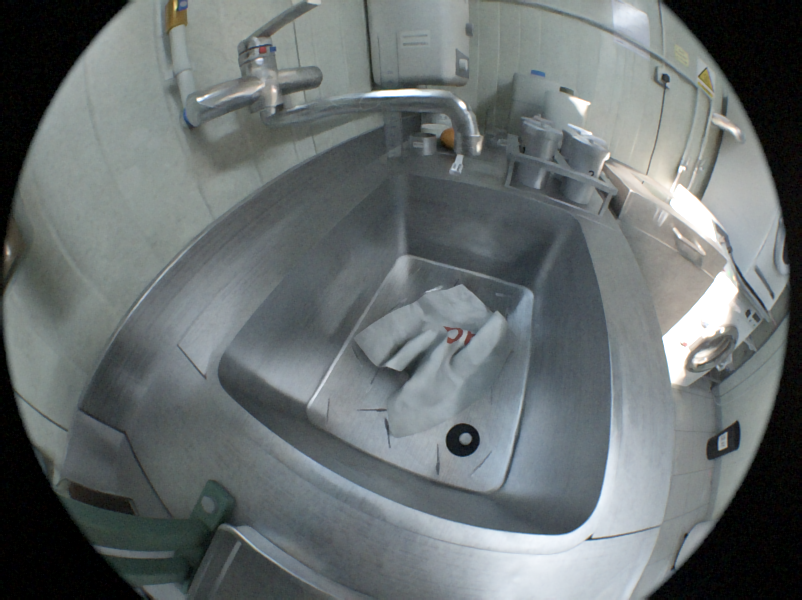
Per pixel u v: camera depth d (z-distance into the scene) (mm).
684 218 326
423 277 563
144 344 164
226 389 183
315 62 278
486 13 474
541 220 398
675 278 413
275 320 271
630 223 435
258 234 305
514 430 324
